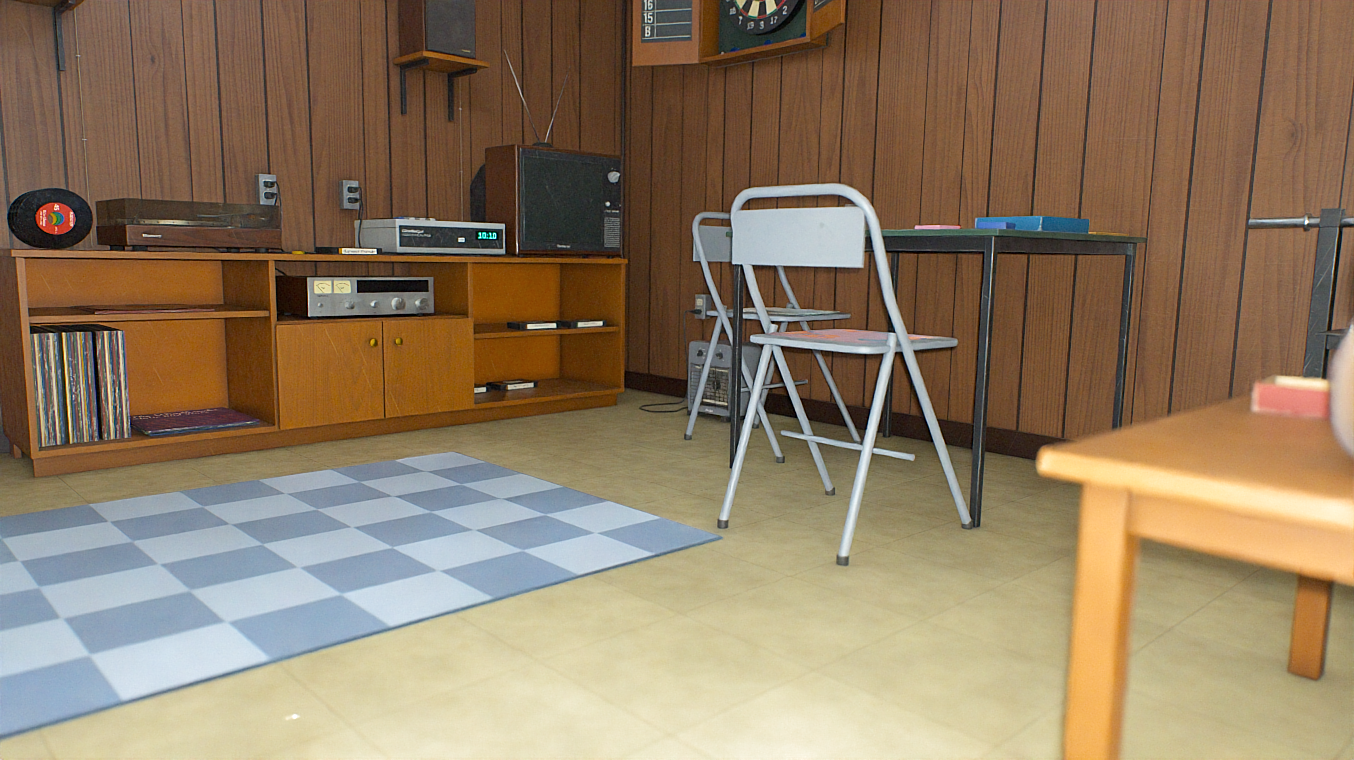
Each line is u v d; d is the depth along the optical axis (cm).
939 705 135.6
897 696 138.1
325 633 155.8
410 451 300.9
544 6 403.5
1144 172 273.8
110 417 273.2
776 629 162.0
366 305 319.6
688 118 408.1
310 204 344.8
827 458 301.1
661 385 433.3
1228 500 77.3
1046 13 291.0
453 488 252.3
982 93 308.2
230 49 320.9
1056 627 165.4
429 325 329.5
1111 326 284.0
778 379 382.2
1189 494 79.4
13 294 255.3
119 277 302.9
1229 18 255.2
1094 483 88.2
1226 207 259.1
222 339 326.1
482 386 376.8
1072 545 213.4
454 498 242.1
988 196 309.5
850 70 345.0
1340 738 129.0
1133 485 82.7
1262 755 124.0
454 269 346.8
